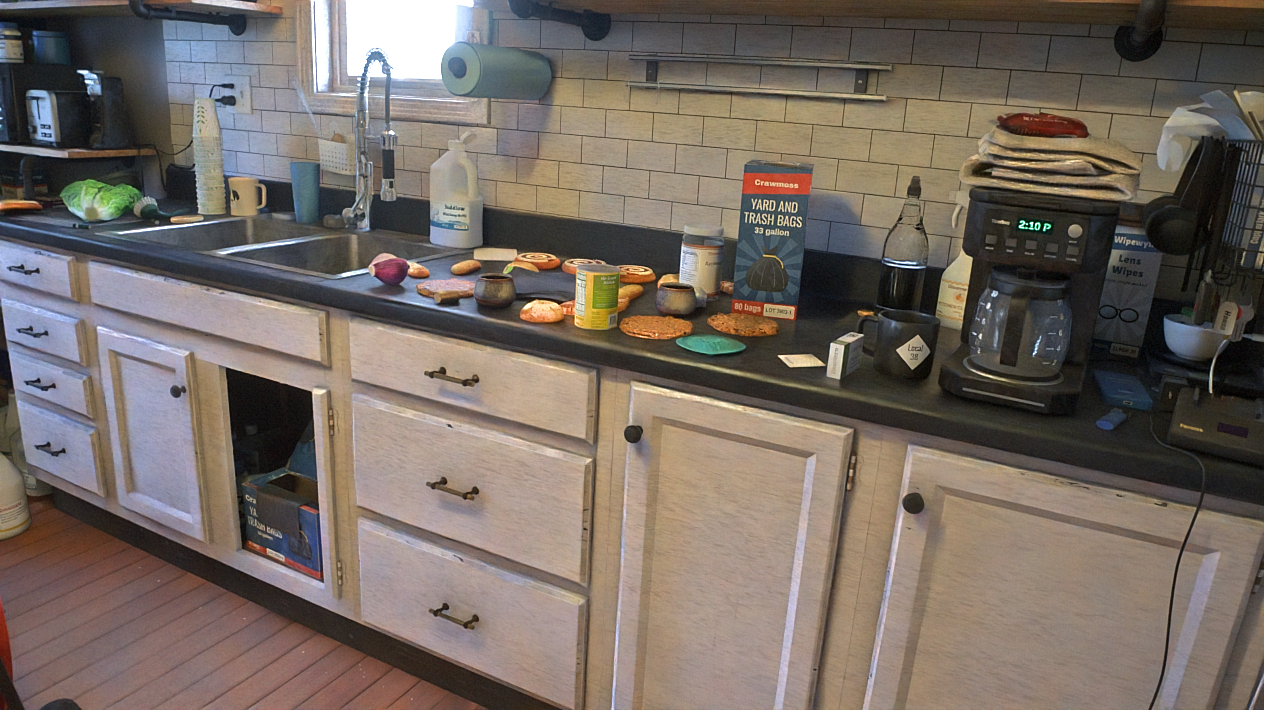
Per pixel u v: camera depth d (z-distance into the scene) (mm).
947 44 1622
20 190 3012
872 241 1776
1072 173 1125
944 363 1250
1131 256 1469
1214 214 1214
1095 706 1171
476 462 1589
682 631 1471
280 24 2397
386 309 1591
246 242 2445
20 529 2397
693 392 1362
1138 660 1130
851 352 1294
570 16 1825
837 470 1261
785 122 1803
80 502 2476
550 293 1671
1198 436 1056
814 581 1321
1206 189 1199
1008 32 1568
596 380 1435
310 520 1926
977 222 1162
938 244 1716
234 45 2500
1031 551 1165
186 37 2590
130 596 2157
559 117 2049
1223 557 1045
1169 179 1502
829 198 1796
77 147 2653
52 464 2345
